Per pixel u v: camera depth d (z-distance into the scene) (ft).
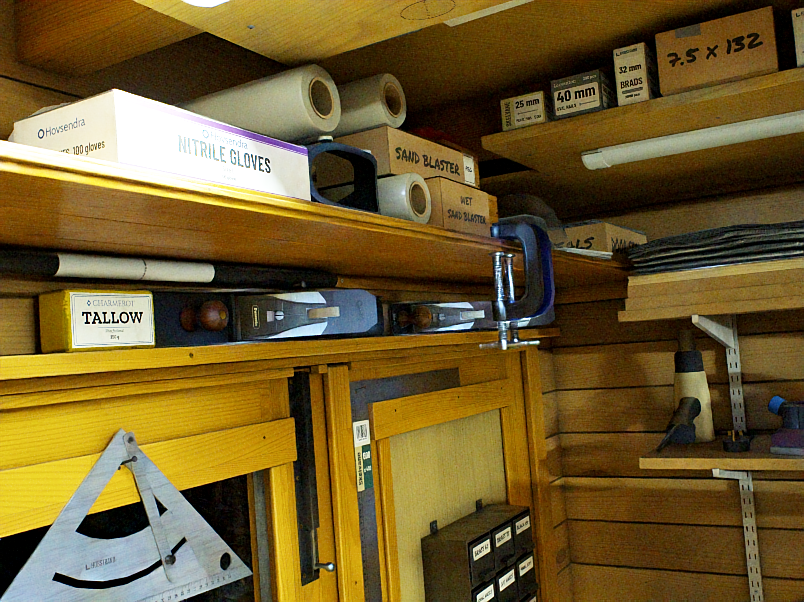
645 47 3.808
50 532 2.610
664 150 4.316
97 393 2.805
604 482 6.825
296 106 2.684
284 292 3.726
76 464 2.730
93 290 2.723
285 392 3.802
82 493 2.729
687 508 6.479
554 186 5.598
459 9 2.453
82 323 2.666
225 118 2.836
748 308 4.931
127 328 2.829
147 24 2.529
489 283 5.810
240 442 3.440
